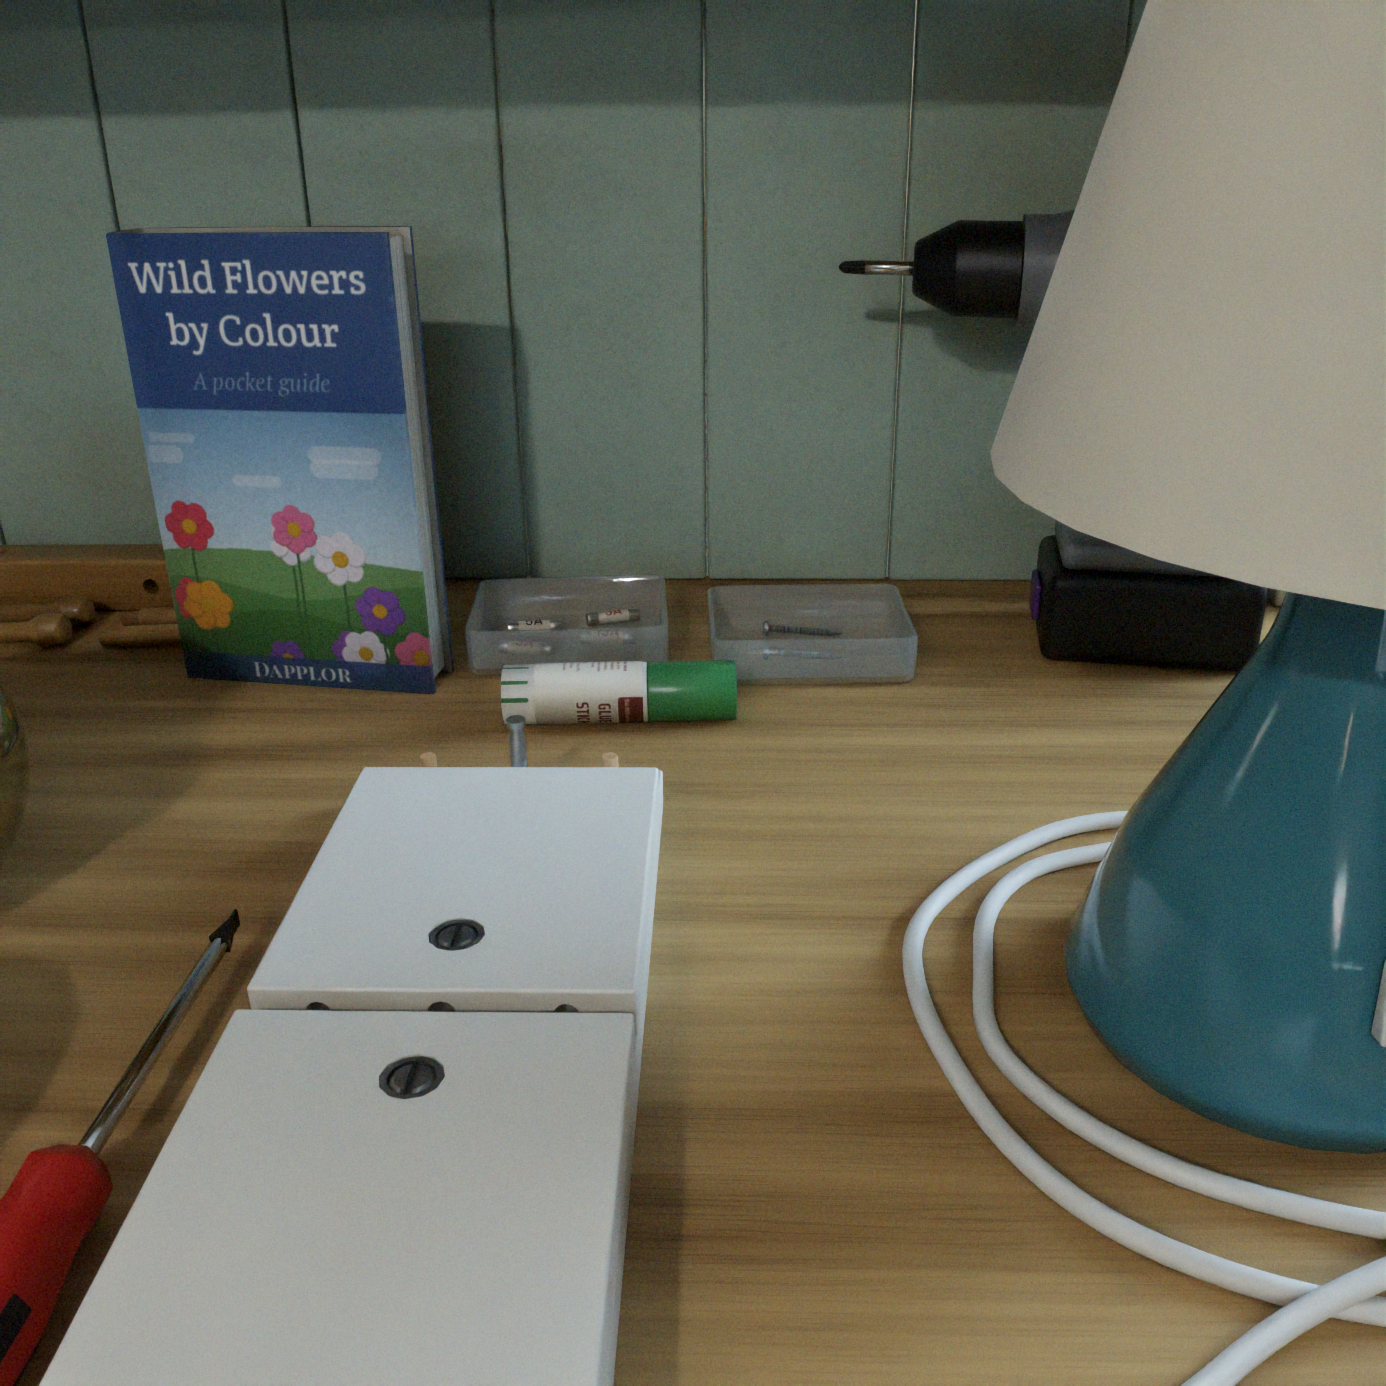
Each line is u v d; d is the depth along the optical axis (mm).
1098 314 262
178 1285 243
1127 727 523
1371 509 221
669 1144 317
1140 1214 295
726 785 482
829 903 412
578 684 518
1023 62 574
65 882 425
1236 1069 312
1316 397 224
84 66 587
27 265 626
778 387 641
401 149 599
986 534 669
